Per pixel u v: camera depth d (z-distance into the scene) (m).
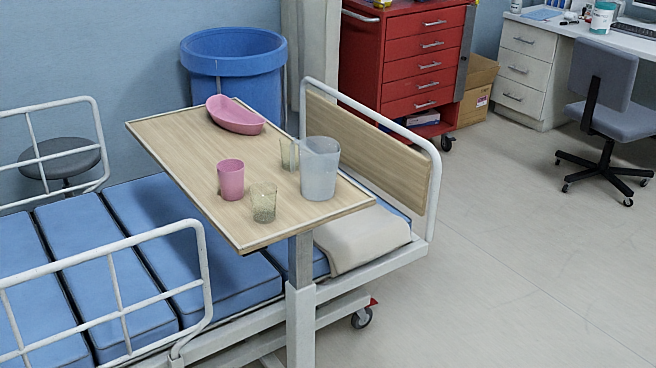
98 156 2.504
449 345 2.243
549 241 2.843
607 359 2.199
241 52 2.995
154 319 1.649
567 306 2.446
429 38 3.106
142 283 1.780
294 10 2.938
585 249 2.793
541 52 3.654
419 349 2.222
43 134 2.706
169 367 1.655
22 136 2.656
